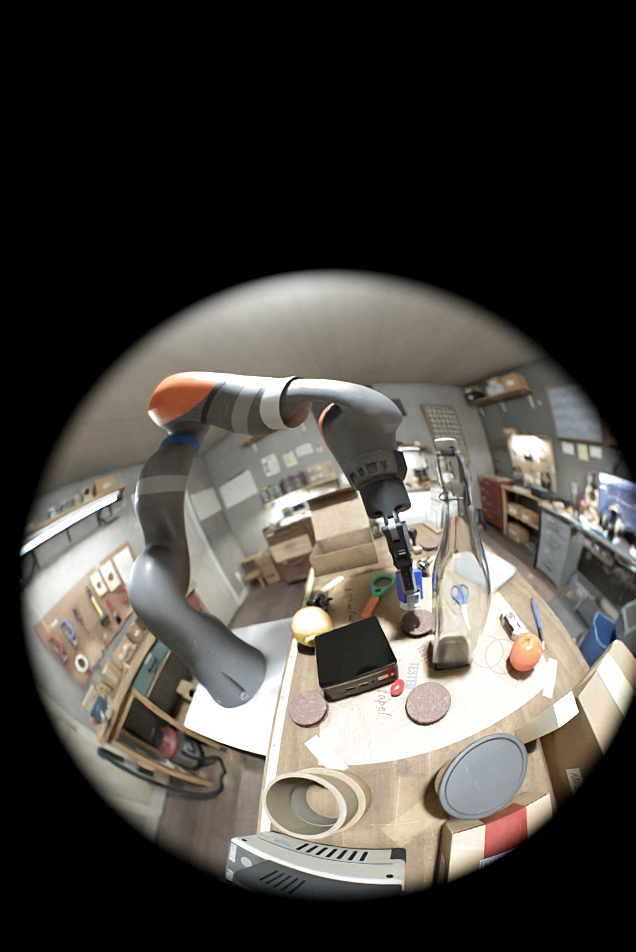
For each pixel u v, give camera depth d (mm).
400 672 278
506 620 239
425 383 1244
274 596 2477
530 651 146
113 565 701
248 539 2800
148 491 182
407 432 1832
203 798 371
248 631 673
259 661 490
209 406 146
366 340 451
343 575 586
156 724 692
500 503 1739
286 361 647
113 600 680
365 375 1157
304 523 2061
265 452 2063
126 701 351
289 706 267
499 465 1533
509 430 932
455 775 73
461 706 187
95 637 415
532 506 1314
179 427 176
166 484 208
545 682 119
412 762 149
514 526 1654
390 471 240
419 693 224
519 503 1586
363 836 59
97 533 488
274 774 167
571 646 113
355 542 705
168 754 452
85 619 345
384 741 191
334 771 138
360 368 977
